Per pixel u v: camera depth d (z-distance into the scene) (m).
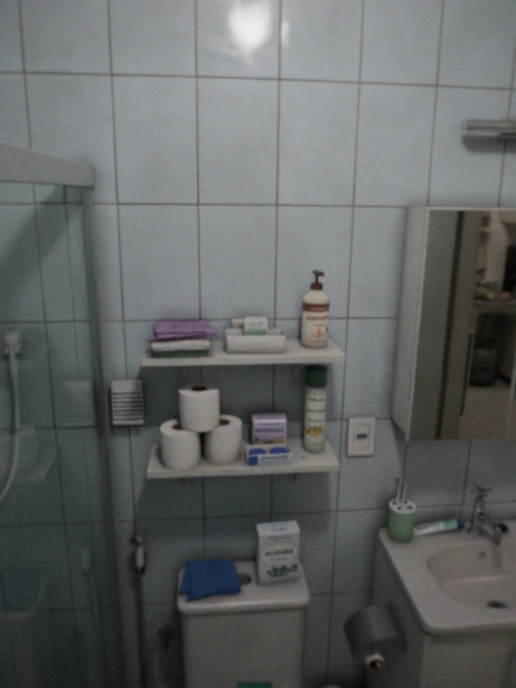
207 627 1.487
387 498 1.658
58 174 1.001
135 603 1.664
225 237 1.406
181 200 1.371
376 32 1.315
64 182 1.045
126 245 1.386
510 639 1.331
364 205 1.421
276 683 1.568
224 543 1.640
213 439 1.395
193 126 1.329
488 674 1.354
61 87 1.276
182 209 1.377
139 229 1.379
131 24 1.257
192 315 1.450
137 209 1.366
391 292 1.490
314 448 1.478
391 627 1.462
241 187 1.378
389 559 1.544
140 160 1.337
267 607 1.479
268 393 1.530
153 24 1.262
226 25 1.278
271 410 1.544
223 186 1.373
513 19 1.339
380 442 1.606
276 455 1.410
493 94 1.382
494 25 1.338
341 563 1.702
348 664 1.812
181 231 1.391
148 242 1.390
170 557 1.634
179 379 1.489
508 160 1.429
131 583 1.644
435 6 1.313
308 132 1.360
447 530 1.643
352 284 1.473
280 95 1.331
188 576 1.551
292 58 1.312
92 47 1.261
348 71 1.332
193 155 1.346
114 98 1.294
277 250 1.429
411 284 1.406
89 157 1.323
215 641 1.503
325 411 1.469
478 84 1.371
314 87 1.334
